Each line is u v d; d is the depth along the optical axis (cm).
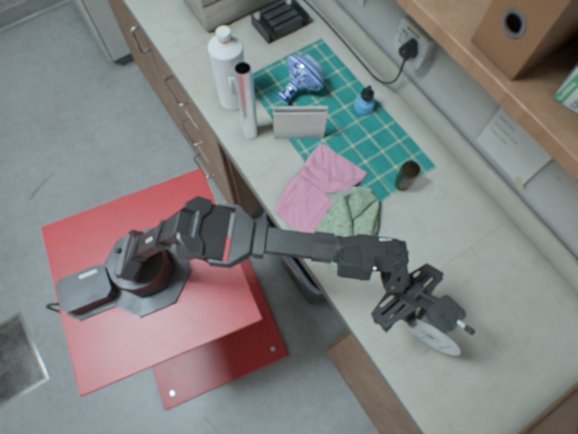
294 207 104.0
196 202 66.7
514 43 48.4
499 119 91.2
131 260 80.5
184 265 101.5
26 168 209.2
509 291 97.3
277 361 176.4
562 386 89.7
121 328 96.8
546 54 50.8
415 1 56.4
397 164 109.4
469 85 94.8
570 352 92.3
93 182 206.6
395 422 117.1
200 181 110.9
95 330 96.5
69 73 231.3
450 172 108.8
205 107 115.6
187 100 137.1
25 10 242.3
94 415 168.1
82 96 225.6
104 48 216.6
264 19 123.9
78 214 107.1
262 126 113.5
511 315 95.3
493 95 53.2
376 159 109.9
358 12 115.9
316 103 116.3
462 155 107.0
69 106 223.2
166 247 71.3
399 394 89.0
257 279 189.3
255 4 125.9
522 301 96.5
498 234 102.5
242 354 176.2
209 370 173.7
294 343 179.2
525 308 95.9
